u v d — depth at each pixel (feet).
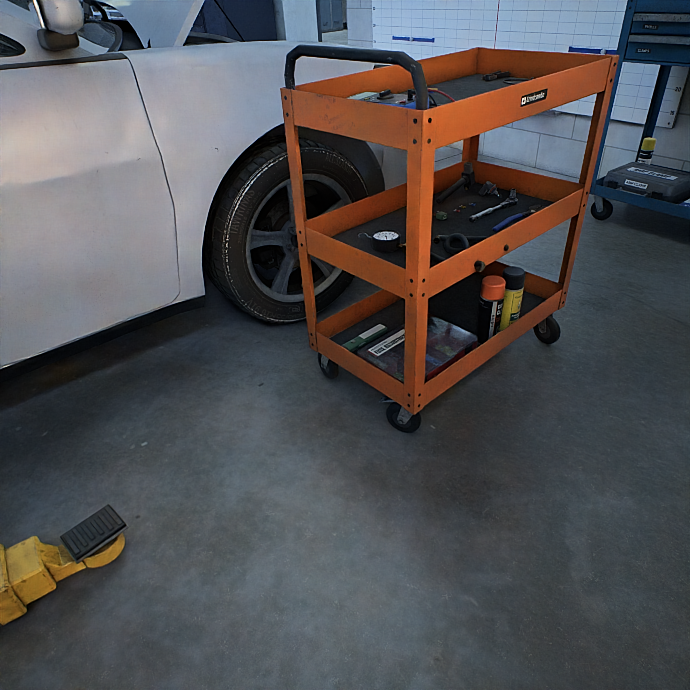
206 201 4.805
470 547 3.795
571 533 3.842
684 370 5.250
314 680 3.140
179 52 4.410
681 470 4.249
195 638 3.379
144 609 3.554
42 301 4.400
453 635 3.306
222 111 4.647
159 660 3.282
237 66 4.655
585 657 3.160
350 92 4.266
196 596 3.609
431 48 11.291
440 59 4.787
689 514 3.916
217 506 4.214
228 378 5.552
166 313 5.323
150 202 4.552
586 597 3.454
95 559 3.622
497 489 4.198
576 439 4.583
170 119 4.407
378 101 3.656
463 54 4.960
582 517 3.946
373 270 3.957
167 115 4.384
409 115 3.074
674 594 3.438
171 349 6.048
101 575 3.777
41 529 4.128
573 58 4.460
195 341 6.154
